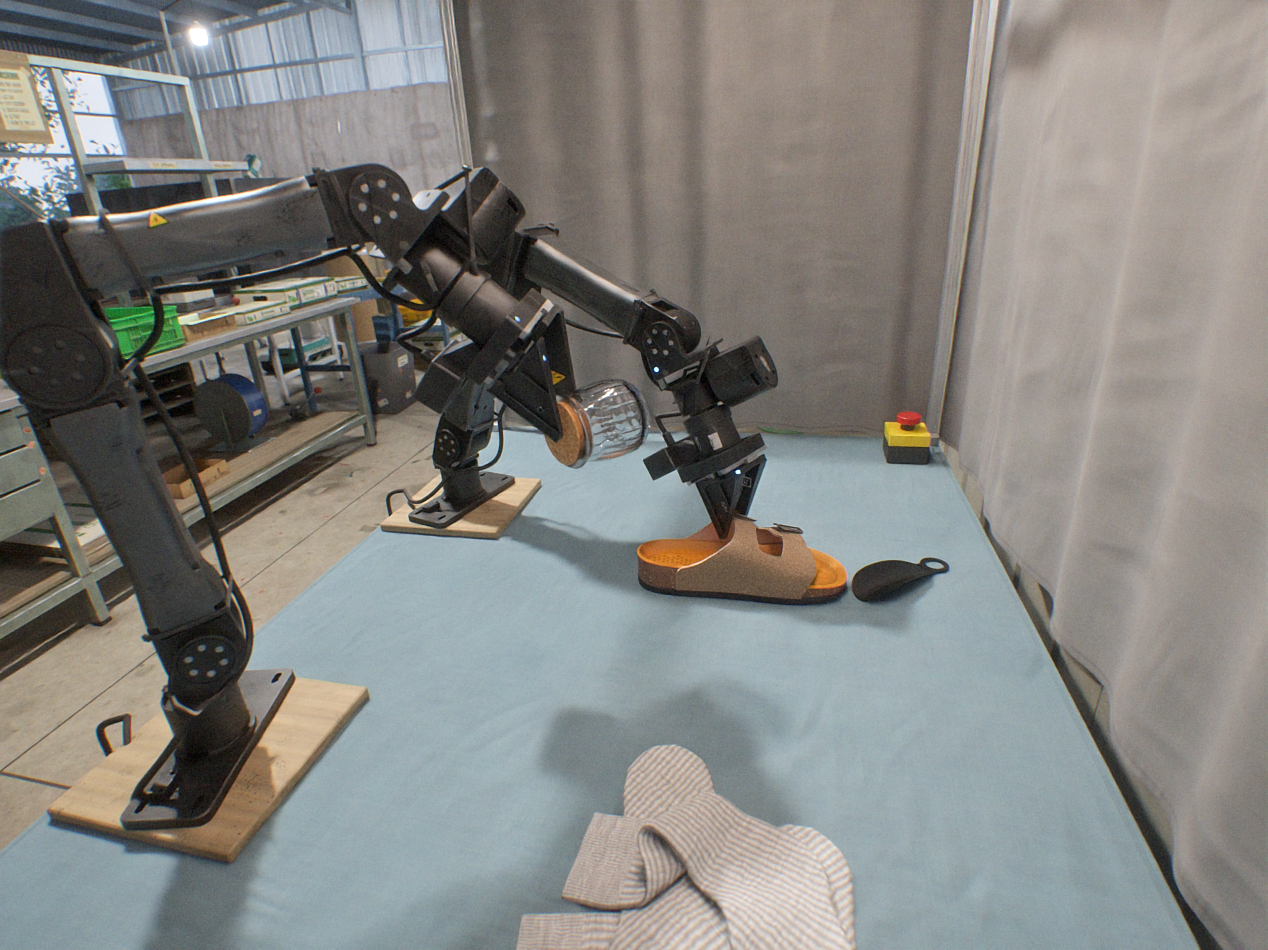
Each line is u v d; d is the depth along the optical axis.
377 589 0.880
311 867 0.511
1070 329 0.721
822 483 1.108
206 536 2.942
